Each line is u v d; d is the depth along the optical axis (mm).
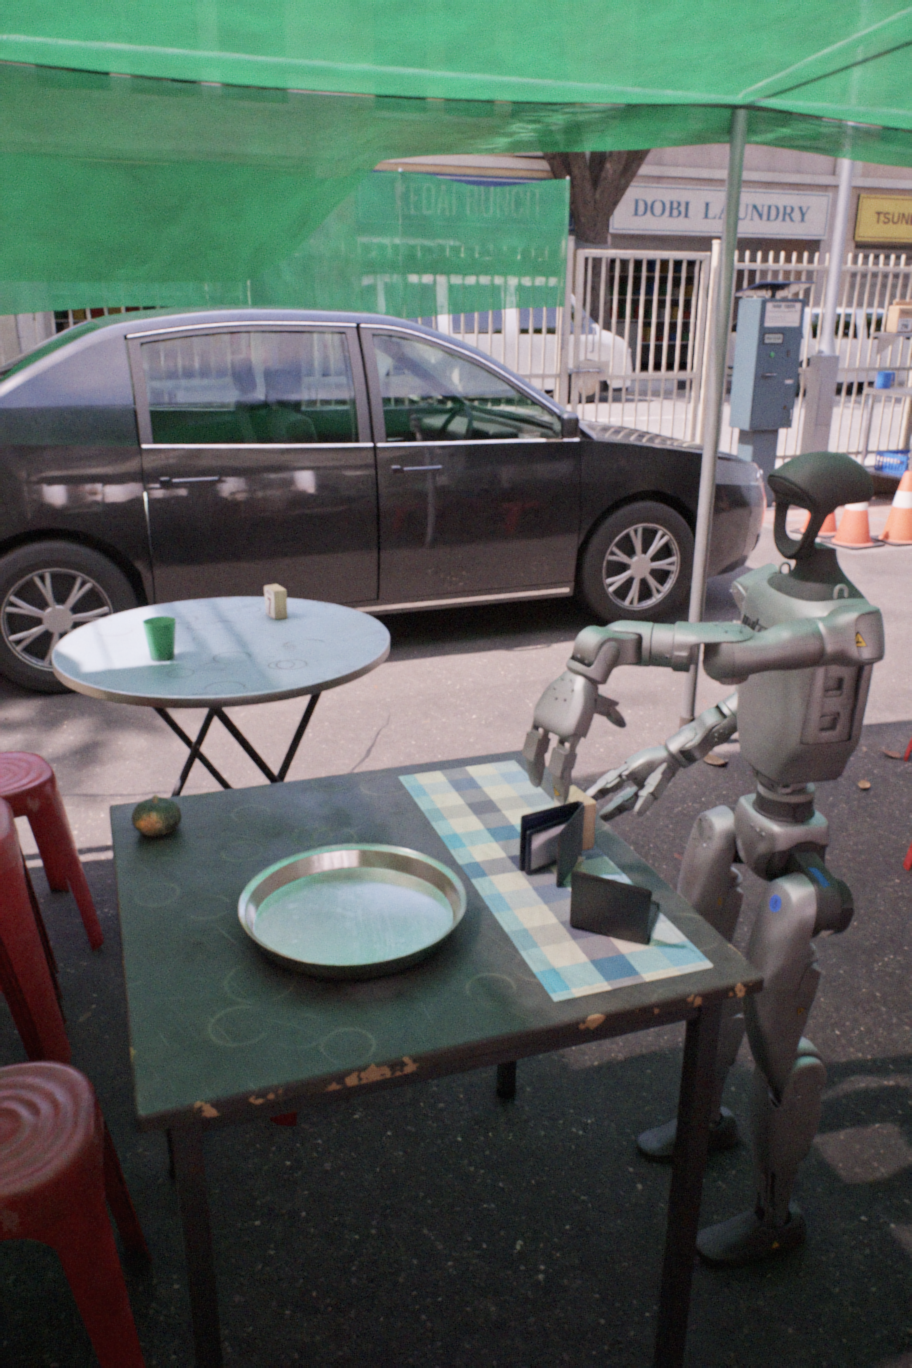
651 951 1353
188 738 2805
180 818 1646
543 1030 1215
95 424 4085
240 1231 1838
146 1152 2007
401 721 4066
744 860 1702
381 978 1297
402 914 1426
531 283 7327
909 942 2680
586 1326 1671
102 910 2800
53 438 4039
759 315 7657
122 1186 1694
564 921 1417
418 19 2200
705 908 1802
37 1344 1637
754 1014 1632
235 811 1718
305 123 2761
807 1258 1792
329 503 4444
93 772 3612
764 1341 1649
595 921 1375
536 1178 1952
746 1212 1815
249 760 3714
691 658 1394
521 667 4676
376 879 1512
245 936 1381
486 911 1441
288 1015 1229
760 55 2600
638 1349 1635
